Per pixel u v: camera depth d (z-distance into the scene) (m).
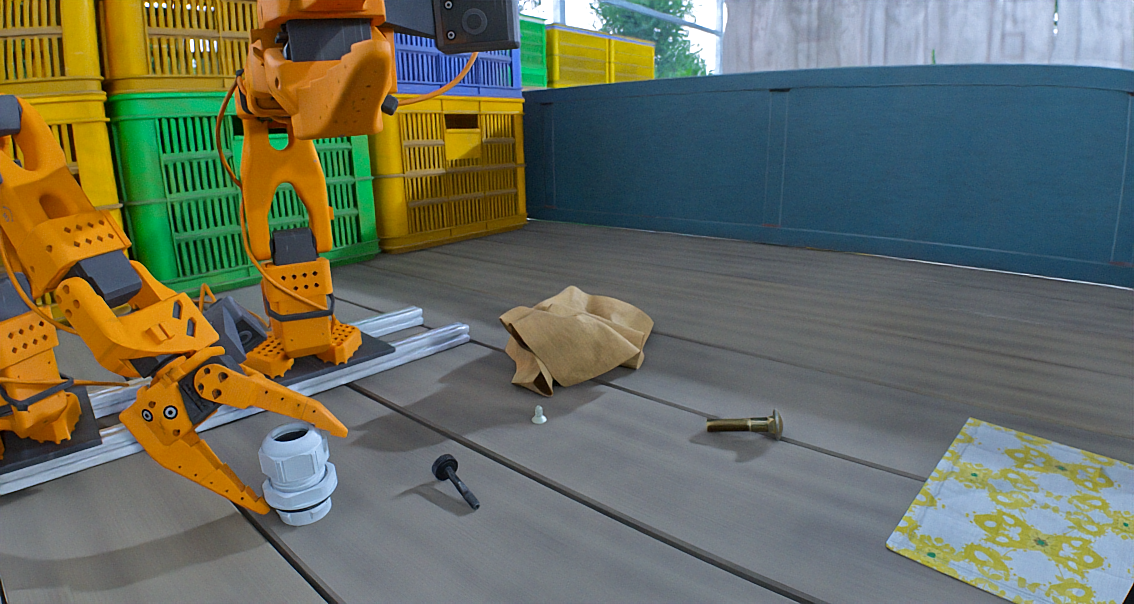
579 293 0.623
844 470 0.369
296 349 0.461
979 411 0.435
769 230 1.102
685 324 0.668
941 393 0.470
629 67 4.154
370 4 0.207
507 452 0.406
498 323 0.689
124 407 0.468
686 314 0.705
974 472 0.353
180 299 0.332
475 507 0.344
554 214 1.452
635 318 0.608
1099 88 0.710
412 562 0.300
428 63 1.089
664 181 1.229
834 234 1.023
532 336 0.474
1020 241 0.830
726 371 0.536
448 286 0.866
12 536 0.293
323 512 0.336
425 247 1.163
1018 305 0.699
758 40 7.661
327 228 0.460
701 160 1.163
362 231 1.028
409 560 0.301
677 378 0.524
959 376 0.501
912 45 6.512
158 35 0.724
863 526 0.313
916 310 0.695
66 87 0.647
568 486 0.365
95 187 0.696
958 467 0.360
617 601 0.271
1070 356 0.528
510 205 1.325
